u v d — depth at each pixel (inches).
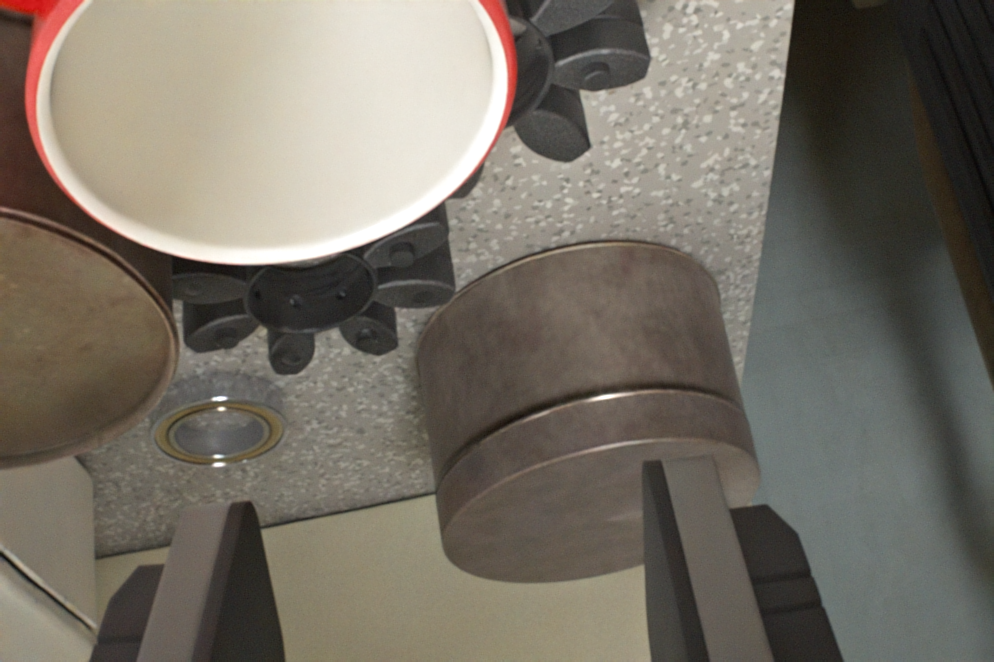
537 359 16.03
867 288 23.76
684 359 16.24
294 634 21.63
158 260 11.33
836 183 24.84
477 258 16.54
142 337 11.75
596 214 16.16
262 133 9.22
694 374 16.21
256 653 4.60
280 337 15.52
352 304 15.40
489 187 15.28
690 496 4.45
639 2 12.99
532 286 16.46
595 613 21.29
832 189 24.79
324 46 9.55
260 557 4.85
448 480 16.61
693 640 3.79
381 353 16.23
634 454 15.65
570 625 21.24
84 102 8.06
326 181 9.05
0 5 6.93
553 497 16.35
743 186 16.19
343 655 21.39
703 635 3.81
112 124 8.37
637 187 15.81
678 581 4.05
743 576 4.03
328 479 21.42
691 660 3.72
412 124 8.88
